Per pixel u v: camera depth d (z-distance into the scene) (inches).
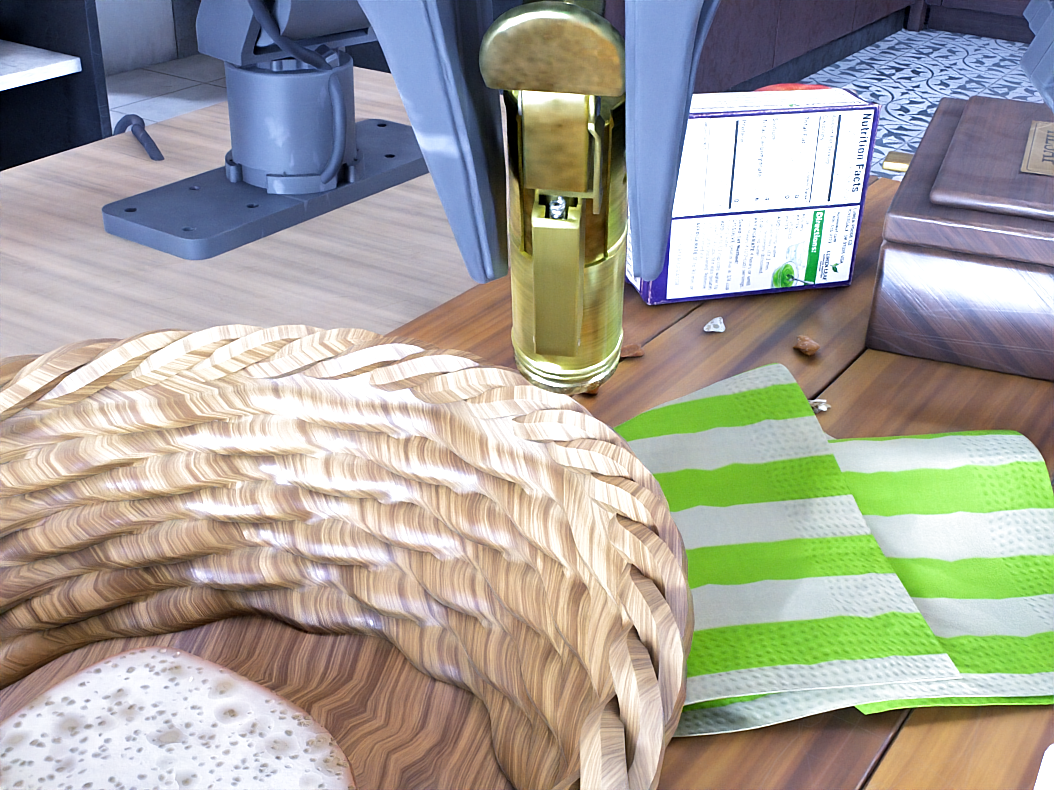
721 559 12.75
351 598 12.05
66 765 9.71
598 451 10.11
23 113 72.98
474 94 5.91
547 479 10.90
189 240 23.38
